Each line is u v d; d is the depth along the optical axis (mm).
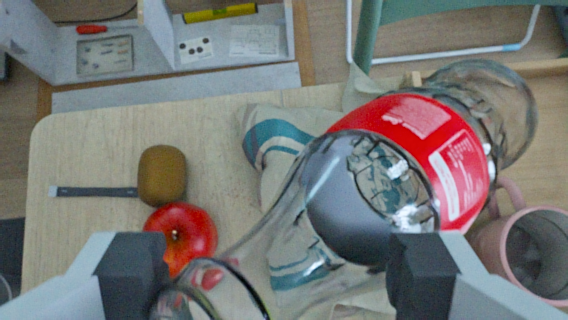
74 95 1328
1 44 1109
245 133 466
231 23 1369
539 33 1335
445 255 89
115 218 495
